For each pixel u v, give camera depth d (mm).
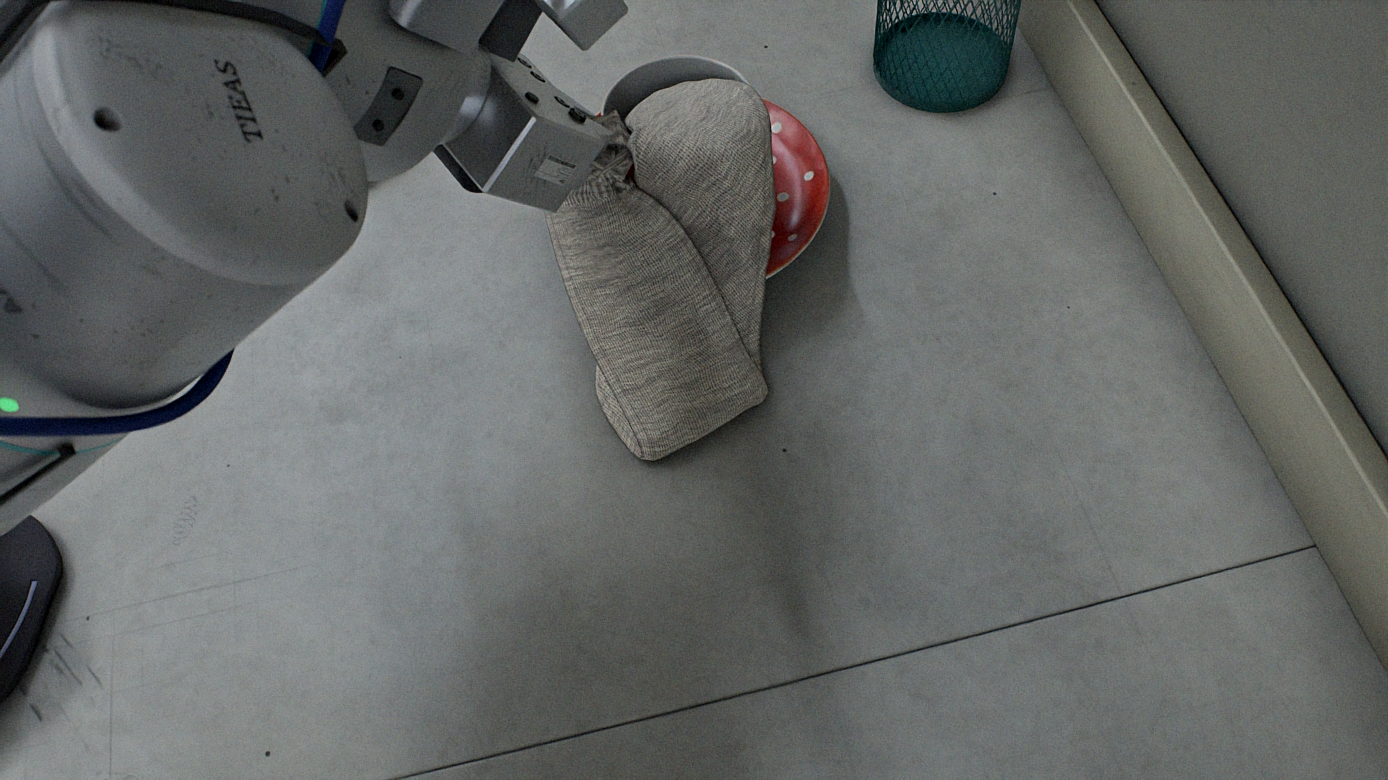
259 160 319
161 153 294
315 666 539
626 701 521
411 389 619
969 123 694
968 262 639
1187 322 609
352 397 618
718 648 532
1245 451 567
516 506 577
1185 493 557
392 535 573
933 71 717
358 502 584
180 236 295
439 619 548
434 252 668
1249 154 550
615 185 589
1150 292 621
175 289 308
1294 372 523
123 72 296
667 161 576
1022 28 727
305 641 546
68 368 328
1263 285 545
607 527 568
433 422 607
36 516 592
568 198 591
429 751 515
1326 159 495
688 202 585
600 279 600
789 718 512
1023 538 550
